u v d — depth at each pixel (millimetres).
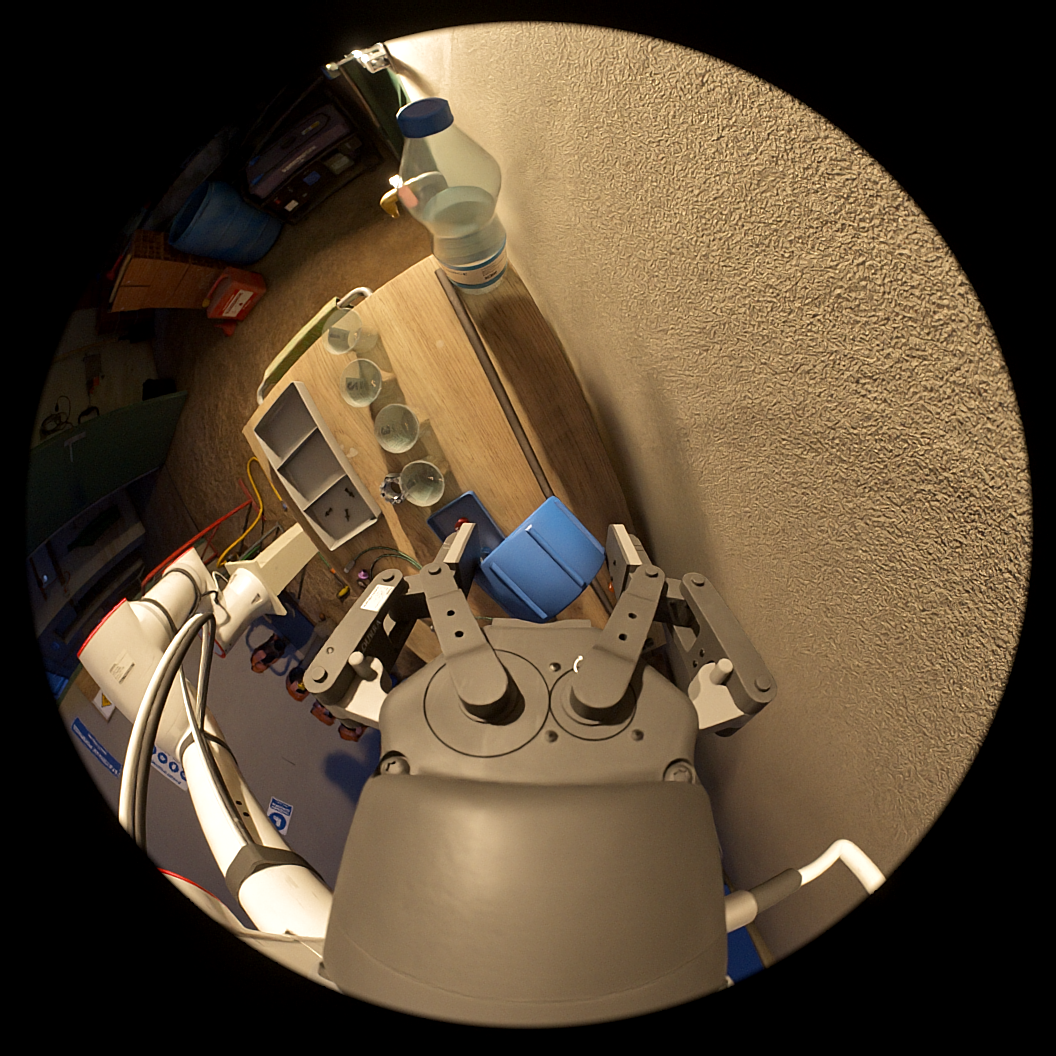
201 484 1166
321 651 67
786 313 56
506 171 132
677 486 270
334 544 487
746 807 253
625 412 318
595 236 131
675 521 323
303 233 604
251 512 1310
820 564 94
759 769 204
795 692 130
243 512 1304
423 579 100
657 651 1319
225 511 1286
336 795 1346
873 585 57
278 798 877
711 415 151
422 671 67
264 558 584
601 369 314
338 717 61
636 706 56
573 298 251
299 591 1611
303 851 657
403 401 391
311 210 519
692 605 87
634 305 158
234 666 1243
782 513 118
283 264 671
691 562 320
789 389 77
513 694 61
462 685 56
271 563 582
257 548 1190
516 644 76
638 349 197
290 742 1334
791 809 103
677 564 390
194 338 684
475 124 75
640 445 327
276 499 1289
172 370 715
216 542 1393
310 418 382
